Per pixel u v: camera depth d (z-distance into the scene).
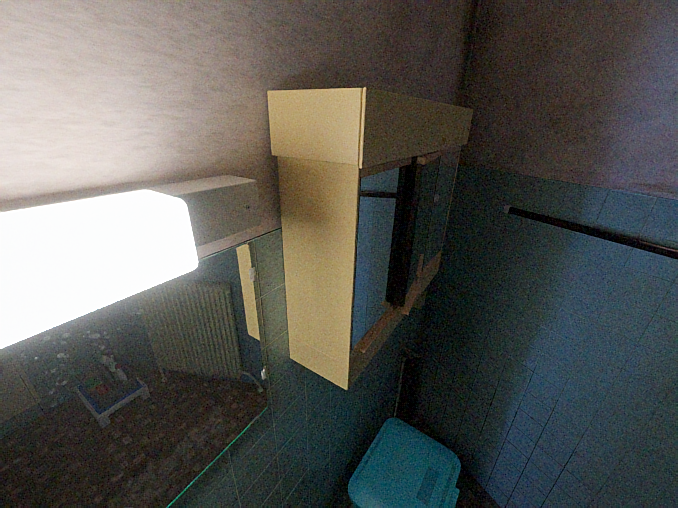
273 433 0.651
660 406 0.898
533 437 1.283
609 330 0.971
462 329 1.506
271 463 0.678
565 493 1.210
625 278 0.909
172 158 0.332
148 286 0.250
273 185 0.472
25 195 0.242
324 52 0.493
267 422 0.620
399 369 1.558
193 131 0.344
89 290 0.214
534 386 1.233
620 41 0.821
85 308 0.215
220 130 0.372
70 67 0.245
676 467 0.895
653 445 0.931
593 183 0.935
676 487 0.903
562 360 1.116
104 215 0.213
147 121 0.302
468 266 1.397
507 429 1.391
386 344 1.230
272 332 0.556
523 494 1.386
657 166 0.808
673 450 0.892
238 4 0.350
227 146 0.385
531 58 1.013
